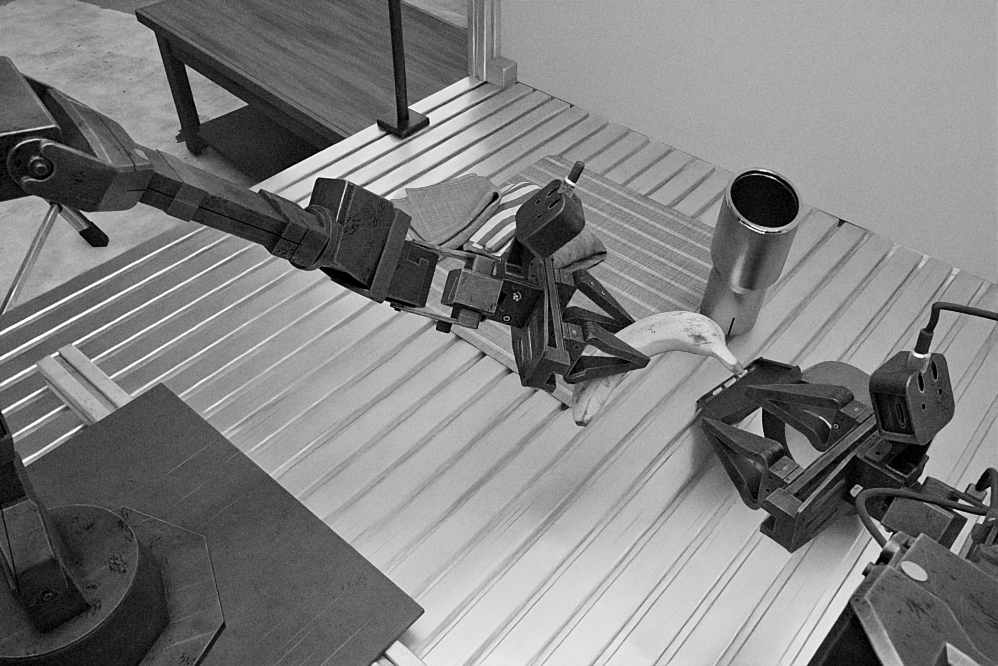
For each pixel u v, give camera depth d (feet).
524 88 4.642
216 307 3.305
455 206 3.750
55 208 7.278
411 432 2.870
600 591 2.498
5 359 3.101
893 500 1.747
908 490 1.737
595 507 2.665
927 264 3.589
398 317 3.321
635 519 2.636
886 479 1.788
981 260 3.483
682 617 2.401
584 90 4.414
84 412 2.771
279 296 3.359
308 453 2.835
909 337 3.316
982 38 3.047
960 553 2.615
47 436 2.827
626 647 2.333
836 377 2.485
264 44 7.485
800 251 3.636
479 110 4.458
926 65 3.223
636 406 2.975
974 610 0.828
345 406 2.949
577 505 2.669
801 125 3.700
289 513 2.448
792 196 2.967
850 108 3.512
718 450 2.044
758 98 3.769
